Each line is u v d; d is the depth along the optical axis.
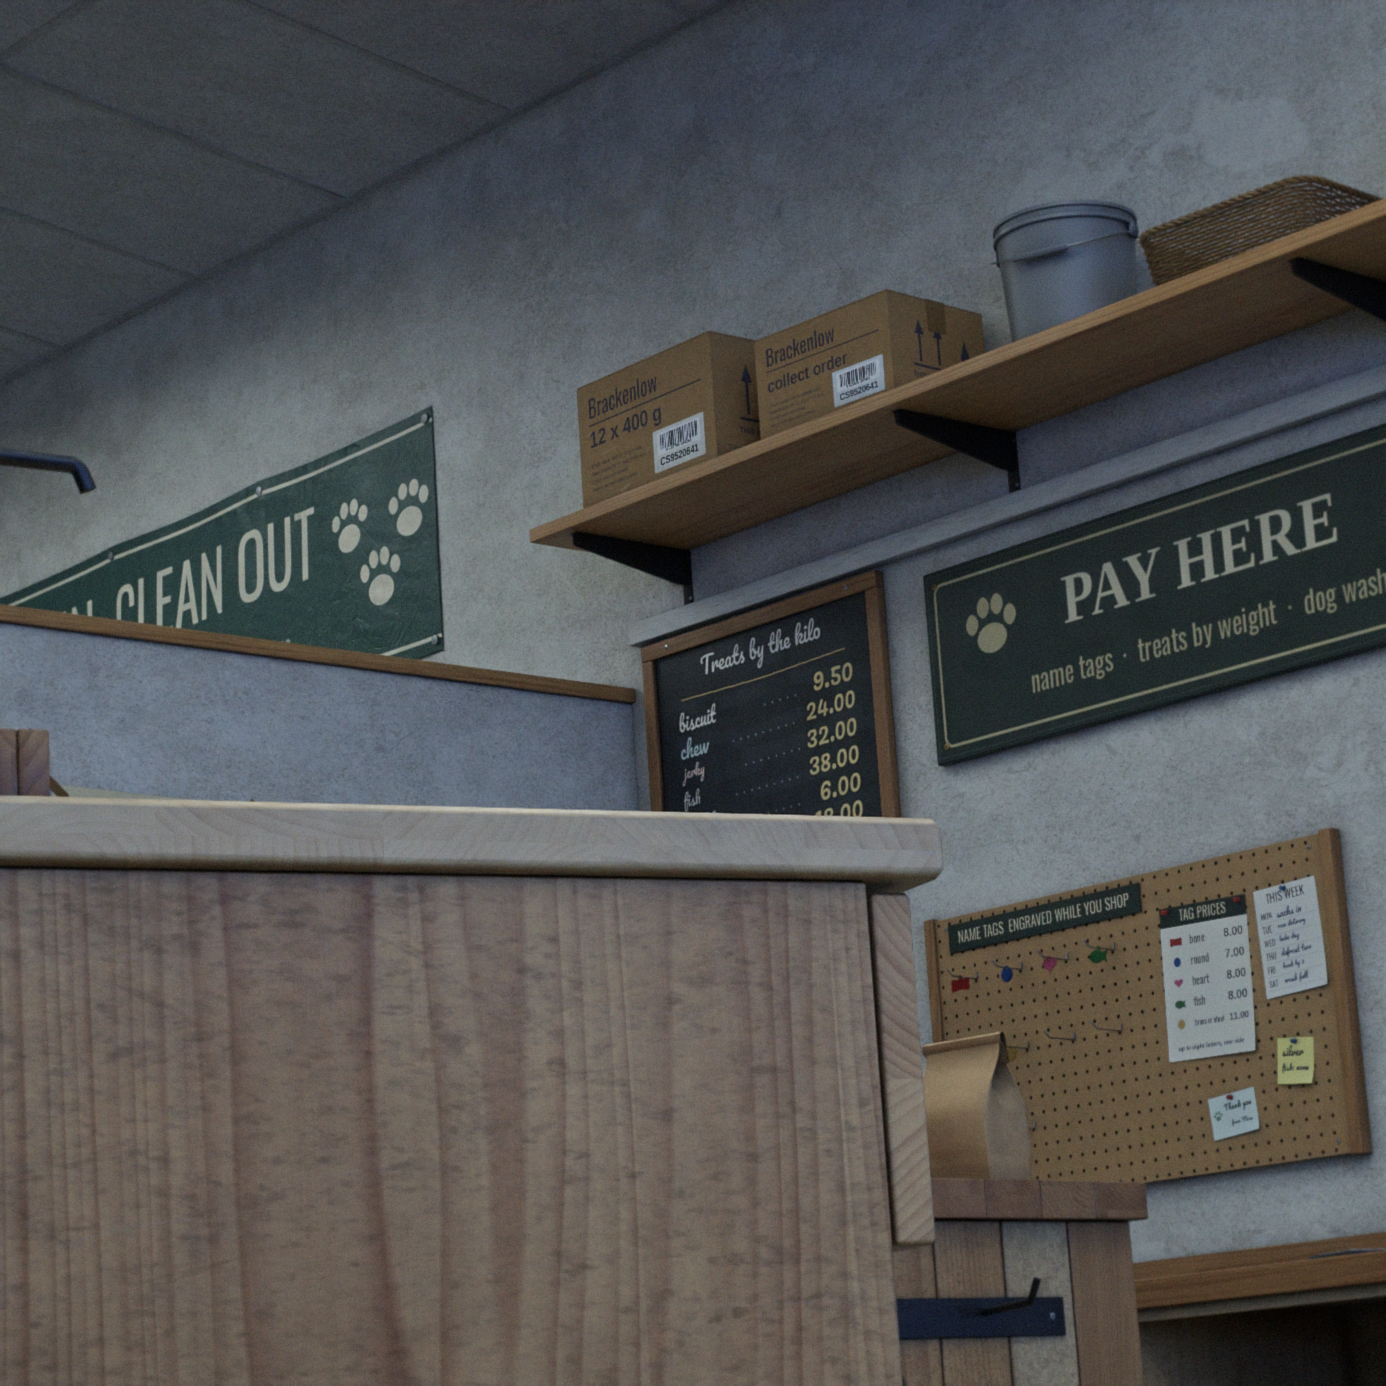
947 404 6.312
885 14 6.882
